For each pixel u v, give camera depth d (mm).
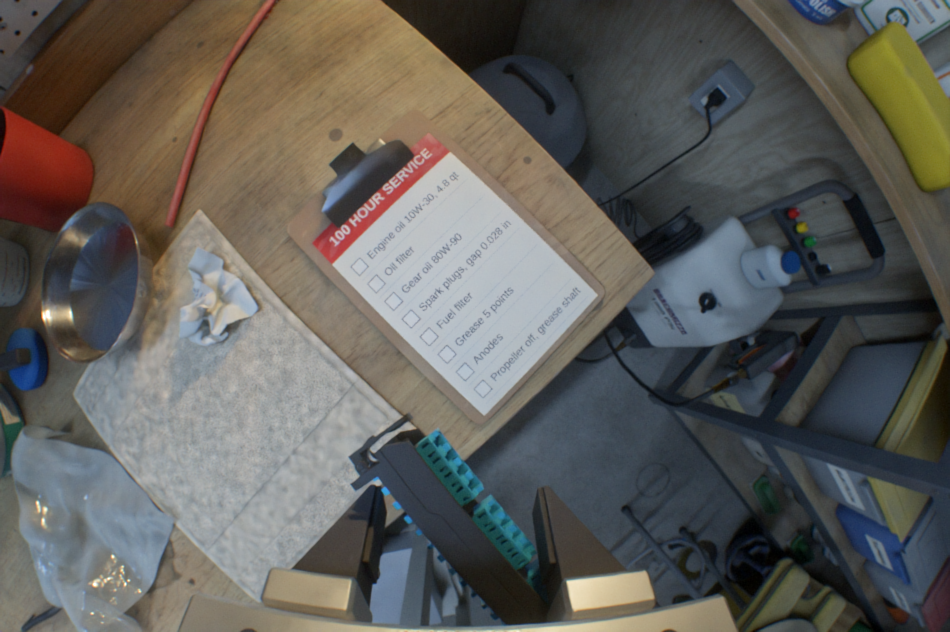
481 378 329
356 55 344
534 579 121
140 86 325
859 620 777
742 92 604
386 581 853
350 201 324
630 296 347
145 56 327
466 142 346
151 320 309
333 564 99
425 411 327
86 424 297
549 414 1233
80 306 293
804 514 1158
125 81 324
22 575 265
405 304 329
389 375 327
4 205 218
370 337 328
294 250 328
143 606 286
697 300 838
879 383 591
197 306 286
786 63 523
